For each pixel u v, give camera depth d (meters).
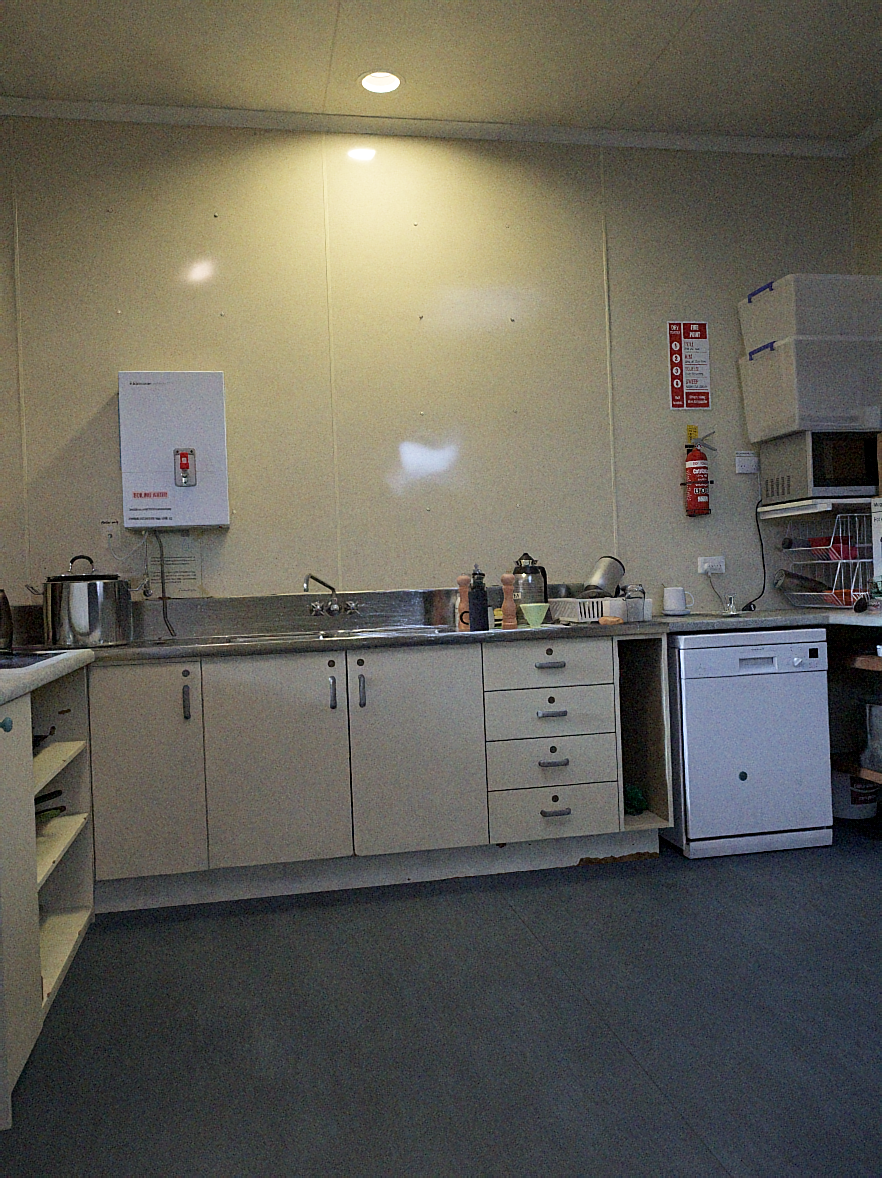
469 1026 2.396
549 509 4.216
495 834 3.568
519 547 4.189
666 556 4.318
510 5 3.286
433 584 4.116
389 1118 1.999
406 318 4.101
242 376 3.970
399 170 4.100
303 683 3.438
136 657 3.311
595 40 3.522
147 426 3.704
